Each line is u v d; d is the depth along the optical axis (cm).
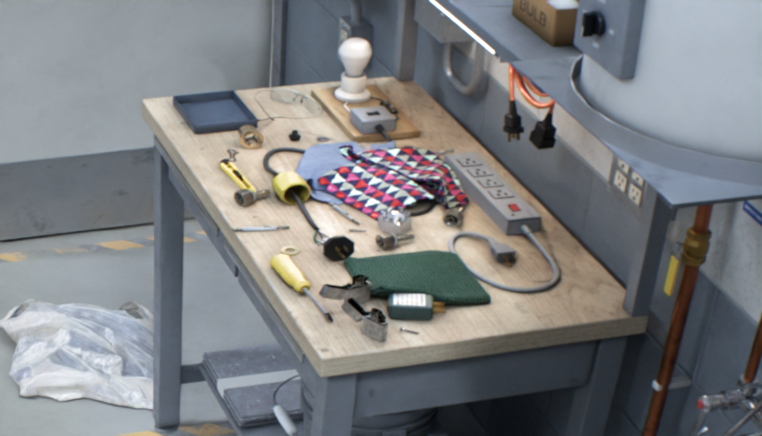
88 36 413.8
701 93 168.7
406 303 258.0
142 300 422.3
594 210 279.6
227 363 360.4
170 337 358.6
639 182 251.5
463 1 243.5
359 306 256.0
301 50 407.1
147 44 418.5
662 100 172.3
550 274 269.5
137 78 424.1
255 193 291.0
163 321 355.5
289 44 414.7
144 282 429.4
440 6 247.5
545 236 279.9
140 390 384.4
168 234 341.7
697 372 255.0
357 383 259.3
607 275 268.9
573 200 286.4
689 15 164.5
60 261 439.2
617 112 178.4
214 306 419.1
